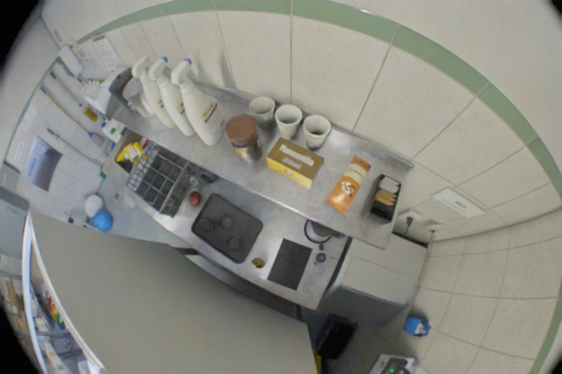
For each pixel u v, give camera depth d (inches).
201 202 42.81
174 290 25.11
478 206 20.17
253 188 21.45
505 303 12.64
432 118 14.28
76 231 16.09
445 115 13.12
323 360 58.59
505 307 12.23
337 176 22.07
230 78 21.74
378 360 23.91
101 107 37.67
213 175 42.53
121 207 76.49
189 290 28.62
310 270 38.71
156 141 23.40
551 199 8.70
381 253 39.09
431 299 30.64
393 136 19.13
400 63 11.54
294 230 41.35
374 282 37.07
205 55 18.92
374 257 38.83
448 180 19.96
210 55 18.71
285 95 21.11
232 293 39.64
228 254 39.13
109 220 70.02
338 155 22.91
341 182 20.66
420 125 15.80
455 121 12.92
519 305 9.78
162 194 39.82
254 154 20.42
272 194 21.27
